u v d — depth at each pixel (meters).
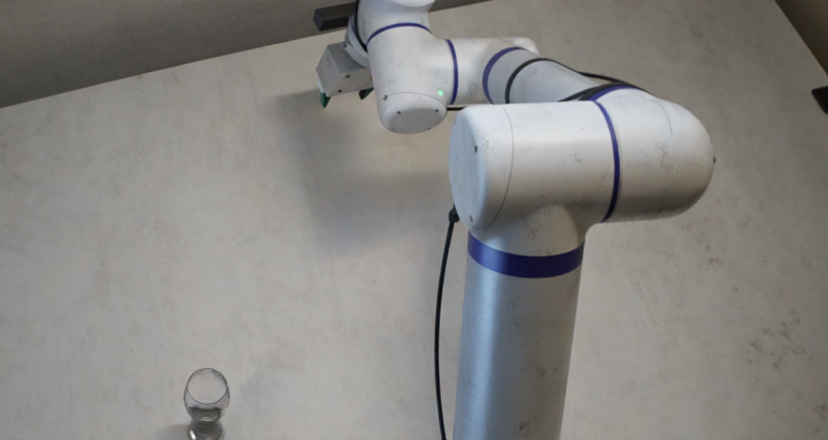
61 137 2.227
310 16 2.515
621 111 1.307
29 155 2.204
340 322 2.094
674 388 2.087
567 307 1.384
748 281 2.202
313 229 2.176
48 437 1.959
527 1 2.476
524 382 1.416
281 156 2.243
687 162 1.300
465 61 1.824
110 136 2.236
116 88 2.288
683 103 2.386
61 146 2.218
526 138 1.276
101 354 2.033
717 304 2.173
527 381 1.416
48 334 2.042
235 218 2.174
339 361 2.061
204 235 2.153
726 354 2.127
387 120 1.829
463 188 1.337
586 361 2.097
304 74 2.336
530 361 1.402
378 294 2.125
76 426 1.971
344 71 1.997
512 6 2.466
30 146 2.213
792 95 2.427
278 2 2.441
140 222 2.155
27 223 2.138
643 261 2.202
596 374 2.087
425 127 1.863
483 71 1.796
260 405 2.013
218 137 2.252
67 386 2.002
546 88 1.575
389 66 1.820
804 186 2.318
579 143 1.282
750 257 2.227
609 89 1.421
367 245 2.169
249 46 2.526
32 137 2.223
